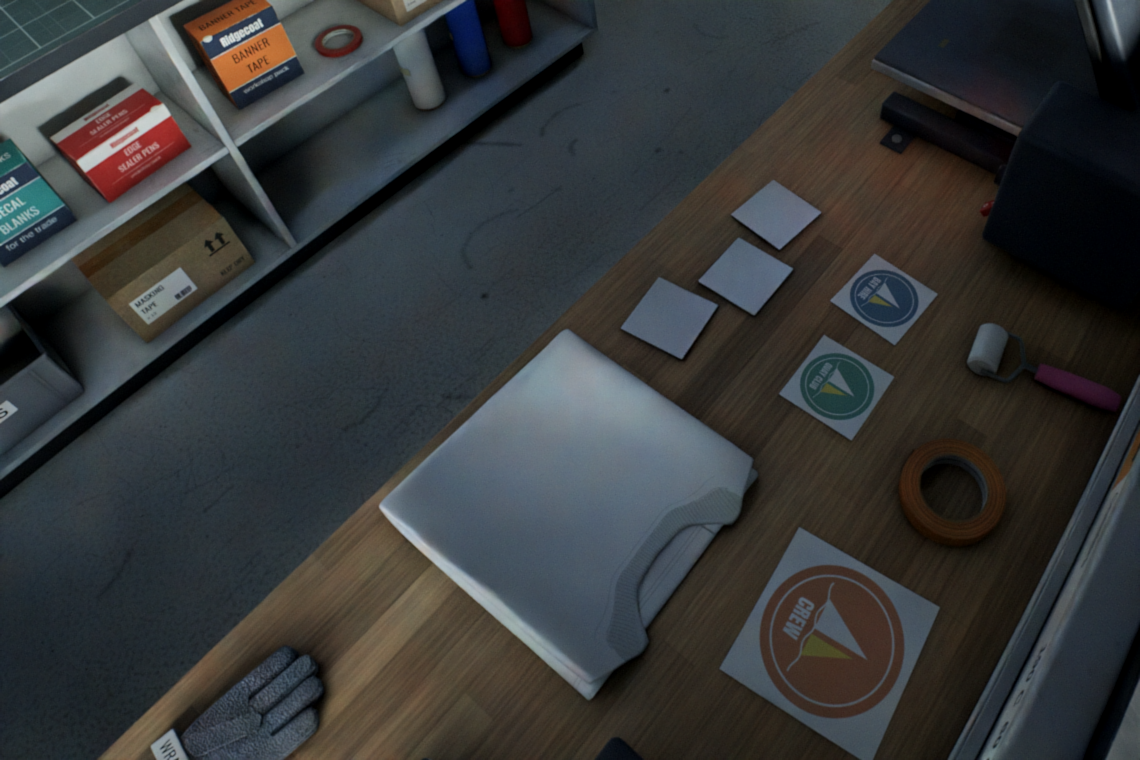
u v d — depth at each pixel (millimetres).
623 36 2761
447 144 2376
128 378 1785
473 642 826
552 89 2585
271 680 784
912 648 822
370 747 759
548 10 2665
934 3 1332
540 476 937
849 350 1057
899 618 842
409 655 816
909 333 1075
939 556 885
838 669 810
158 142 1670
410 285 2088
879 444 973
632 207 2262
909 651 821
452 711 782
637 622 833
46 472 1735
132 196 1644
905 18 1525
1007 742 464
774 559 885
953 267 1146
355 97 2350
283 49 1826
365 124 2313
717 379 1032
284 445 1795
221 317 1990
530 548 879
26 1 1419
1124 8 985
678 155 2393
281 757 738
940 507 922
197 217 1854
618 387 980
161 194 1663
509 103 2515
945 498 929
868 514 917
